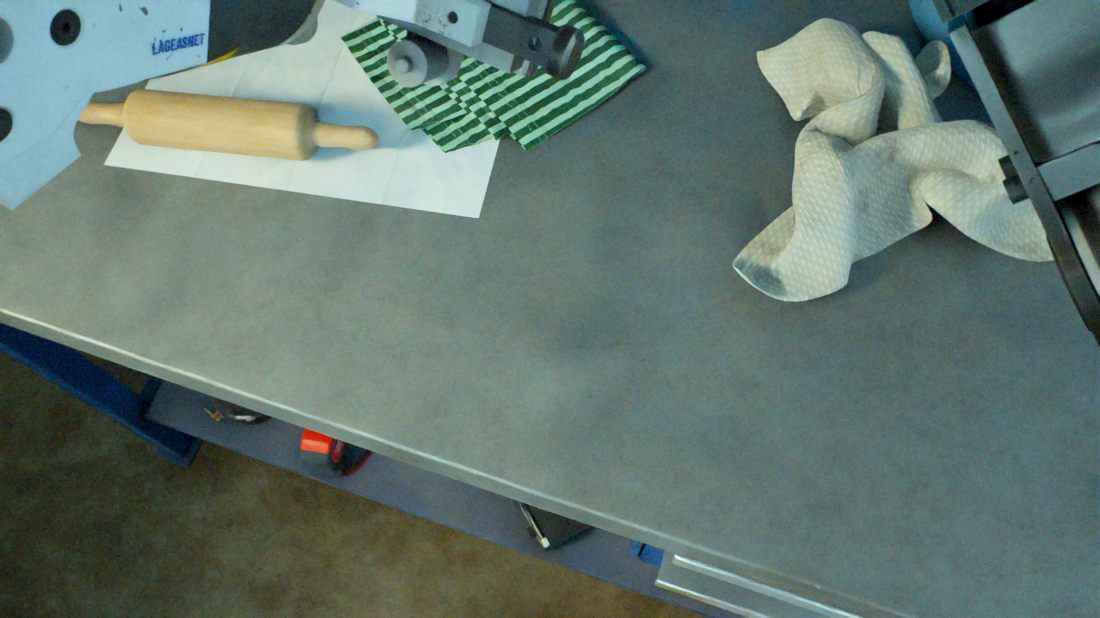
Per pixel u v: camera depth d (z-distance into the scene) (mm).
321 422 504
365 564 1312
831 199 518
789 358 512
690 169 581
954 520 463
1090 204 231
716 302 532
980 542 457
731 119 601
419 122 603
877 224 553
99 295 547
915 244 548
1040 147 215
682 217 563
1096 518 461
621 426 495
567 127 602
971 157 525
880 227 552
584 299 536
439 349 522
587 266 547
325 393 510
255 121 562
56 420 1441
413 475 1189
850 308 527
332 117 613
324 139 571
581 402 503
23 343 972
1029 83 209
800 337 519
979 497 468
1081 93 204
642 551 762
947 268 539
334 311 537
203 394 1257
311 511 1354
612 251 552
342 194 580
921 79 551
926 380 503
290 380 515
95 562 1324
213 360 523
